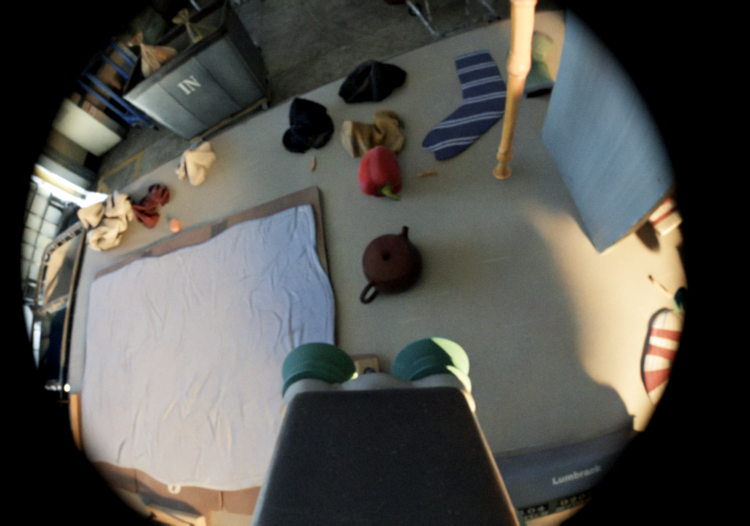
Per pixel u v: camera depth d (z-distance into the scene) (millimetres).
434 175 519
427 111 570
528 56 272
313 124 627
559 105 378
